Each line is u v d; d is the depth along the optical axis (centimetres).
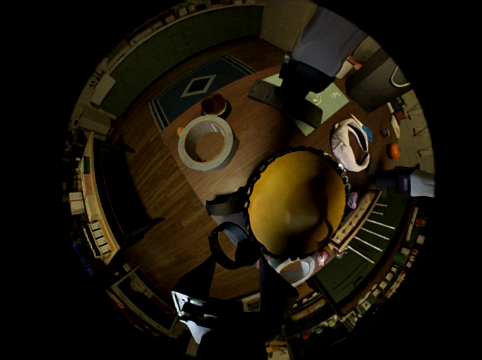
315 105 20.7
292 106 19.3
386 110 23.5
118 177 110.3
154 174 111.9
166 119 113.2
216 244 10.6
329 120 22.2
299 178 5.6
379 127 22.8
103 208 39.7
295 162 5.6
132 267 106.2
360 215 20.6
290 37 85.1
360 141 20.9
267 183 5.6
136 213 110.1
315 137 22.0
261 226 5.5
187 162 17.0
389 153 21.0
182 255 110.3
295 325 47.4
